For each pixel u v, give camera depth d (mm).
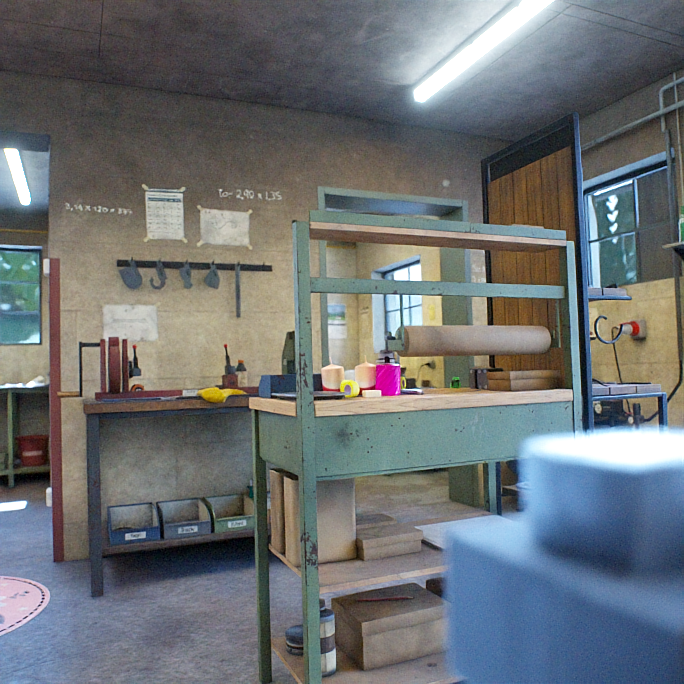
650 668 201
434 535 1939
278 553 1846
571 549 261
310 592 1523
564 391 1865
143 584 2860
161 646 2196
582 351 1921
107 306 3391
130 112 3491
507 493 2303
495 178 2346
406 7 2800
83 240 3360
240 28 2937
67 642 2236
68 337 3307
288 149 3855
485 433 1752
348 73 3432
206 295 3610
